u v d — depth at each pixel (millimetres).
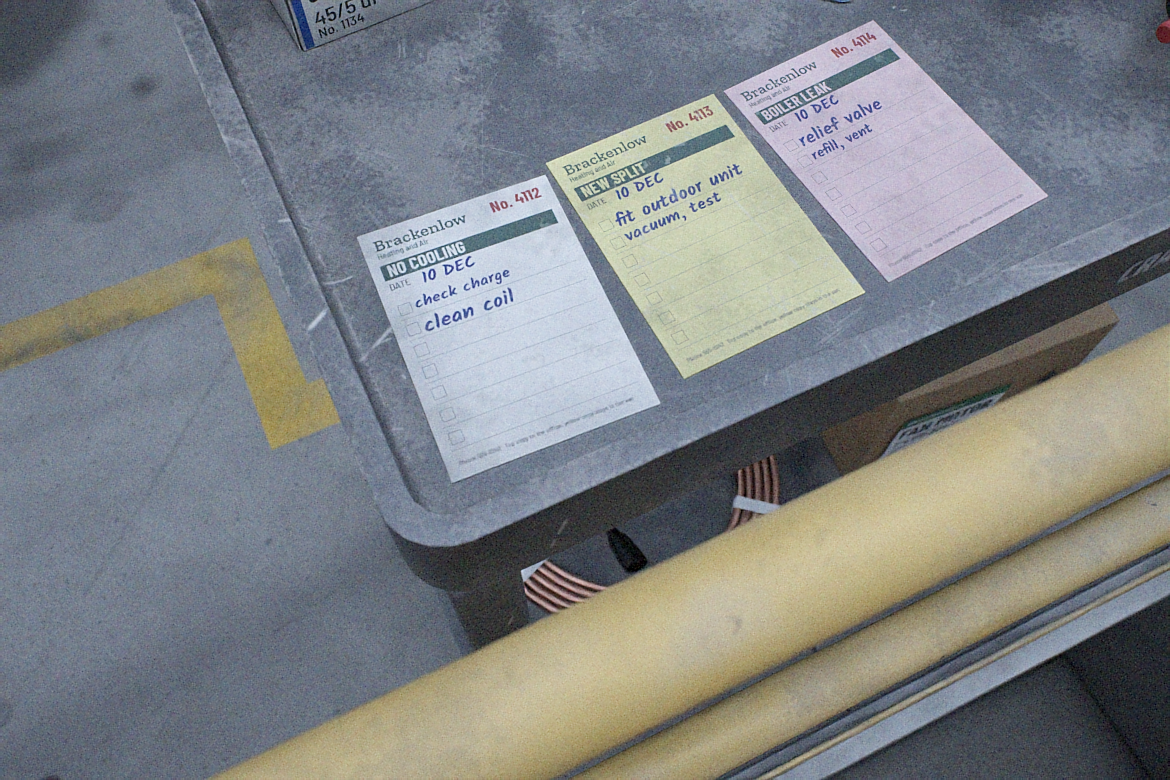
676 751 668
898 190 544
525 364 497
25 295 1487
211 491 1350
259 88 578
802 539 300
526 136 563
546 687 281
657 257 525
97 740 1209
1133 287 525
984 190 544
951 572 313
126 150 1607
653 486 445
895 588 304
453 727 276
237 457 1371
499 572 448
